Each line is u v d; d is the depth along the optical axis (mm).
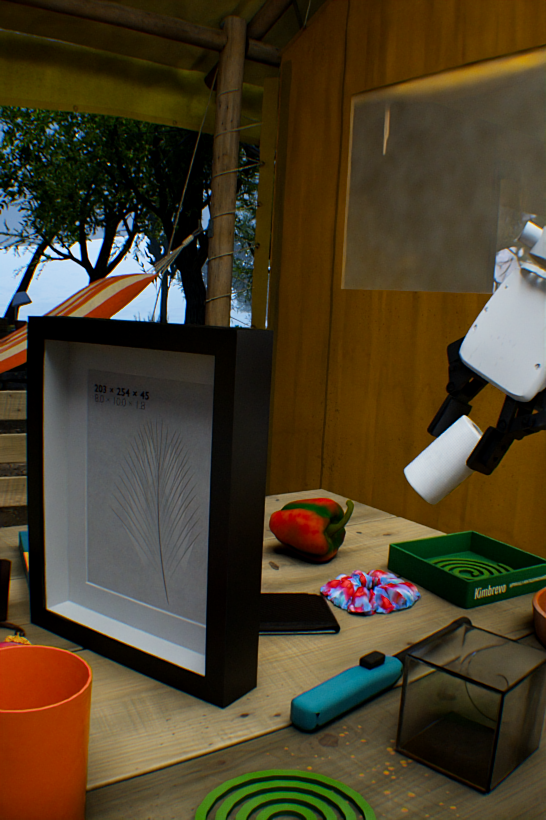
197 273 10498
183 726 518
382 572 813
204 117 3144
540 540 2039
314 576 846
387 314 2508
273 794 439
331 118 2693
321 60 2725
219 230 3012
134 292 2764
